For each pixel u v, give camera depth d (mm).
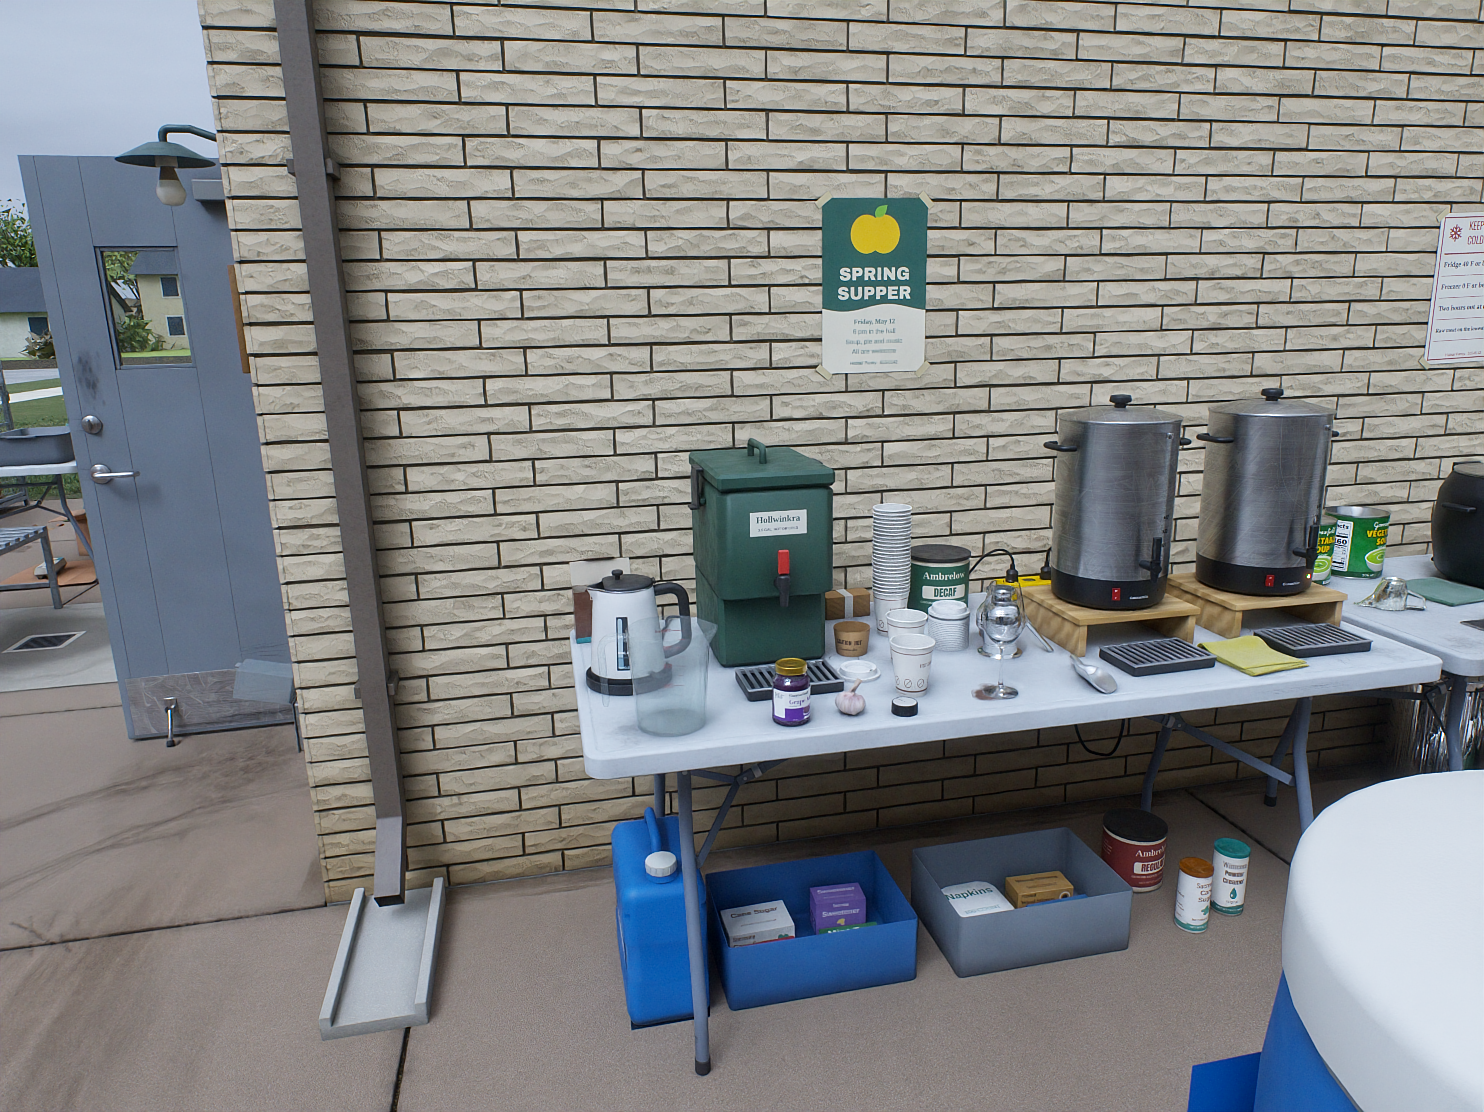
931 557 2359
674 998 2057
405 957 2254
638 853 2124
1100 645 2186
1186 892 2327
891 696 1920
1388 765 3032
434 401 2297
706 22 2234
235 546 3472
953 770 2853
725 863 2682
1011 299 2550
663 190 2298
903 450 2584
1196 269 2646
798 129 2333
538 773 2573
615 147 2254
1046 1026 2048
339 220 2164
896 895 2291
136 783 3227
